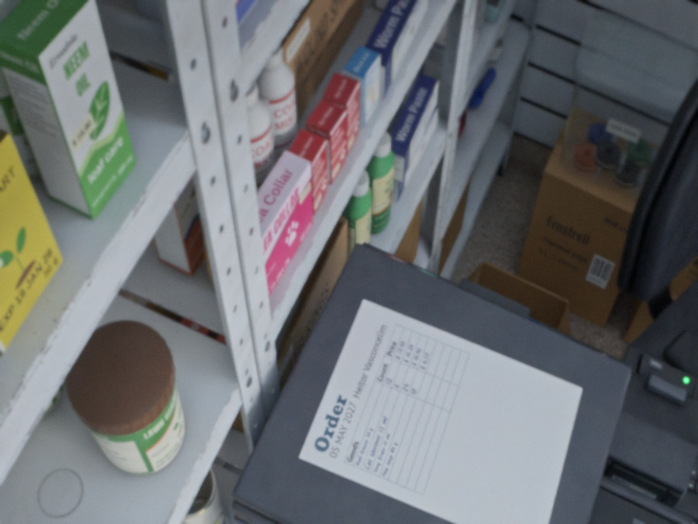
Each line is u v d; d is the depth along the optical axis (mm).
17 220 445
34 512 763
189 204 816
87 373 705
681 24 1873
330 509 854
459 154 1826
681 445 1084
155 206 549
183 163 565
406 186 1366
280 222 831
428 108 1331
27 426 488
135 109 556
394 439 892
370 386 914
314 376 911
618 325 2265
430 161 1393
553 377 943
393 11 1009
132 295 2144
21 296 472
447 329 953
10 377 468
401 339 941
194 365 840
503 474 889
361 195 1159
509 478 888
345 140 934
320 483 864
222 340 1079
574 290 2188
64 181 494
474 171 2226
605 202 1904
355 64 933
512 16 2055
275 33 630
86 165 485
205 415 819
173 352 843
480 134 1857
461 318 961
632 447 1082
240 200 677
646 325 2161
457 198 1788
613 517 1014
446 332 951
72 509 768
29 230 459
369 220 1211
